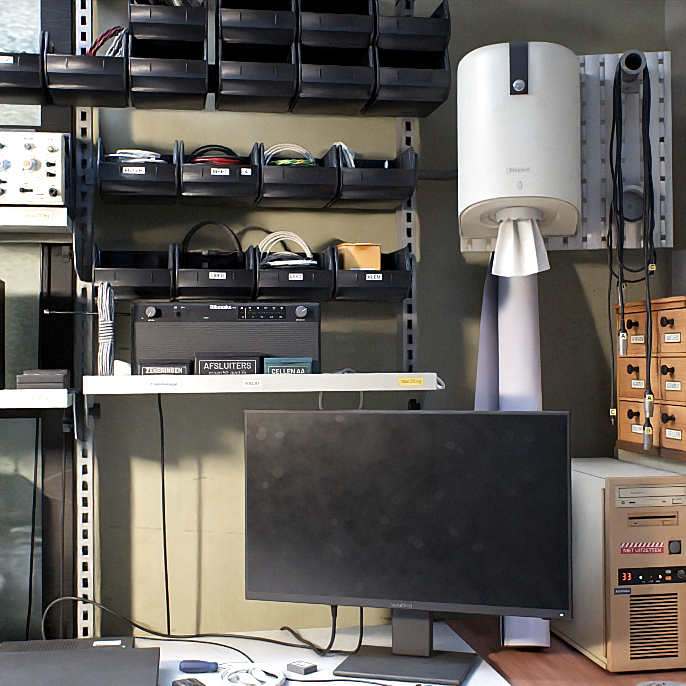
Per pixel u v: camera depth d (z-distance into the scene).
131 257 2.185
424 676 1.883
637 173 2.175
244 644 2.143
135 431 2.313
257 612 2.351
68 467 2.239
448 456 1.916
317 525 1.985
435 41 2.121
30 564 2.200
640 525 1.983
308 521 1.990
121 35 2.060
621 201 2.113
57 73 1.988
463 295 2.441
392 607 1.943
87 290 2.184
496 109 1.998
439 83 2.107
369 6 2.103
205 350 2.007
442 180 2.350
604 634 1.989
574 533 2.143
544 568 1.866
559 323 2.478
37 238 2.160
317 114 2.391
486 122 2.007
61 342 2.241
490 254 2.453
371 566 1.954
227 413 2.347
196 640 2.163
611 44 2.511
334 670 1.924
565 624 2.194
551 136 1.988
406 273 2.089
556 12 2.489
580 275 2.489
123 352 2.312
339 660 2.025
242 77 2.042
